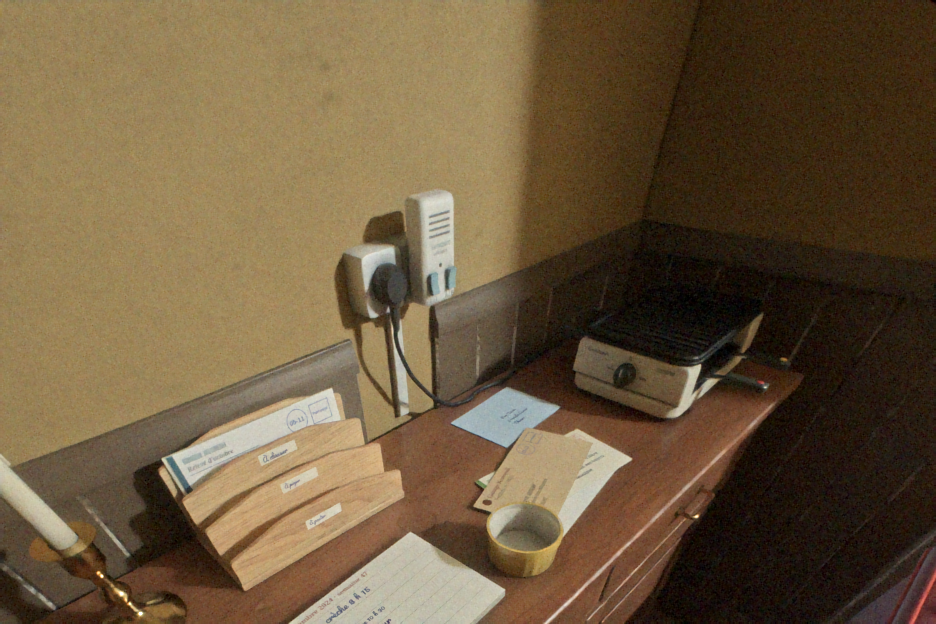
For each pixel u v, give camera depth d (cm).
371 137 50.4
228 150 42.6
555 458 66.7
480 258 69.6
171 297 45.2
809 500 101.2
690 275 92.4
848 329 81.8
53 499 46.0
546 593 51.6
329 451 58.3
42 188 36.4
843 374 85.5
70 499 47.6
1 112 33.4
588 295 93.5
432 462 67.3
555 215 76.0
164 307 45.2
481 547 56.2
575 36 61.8
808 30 68.7
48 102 34.6
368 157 51.1
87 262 40.0
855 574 103.7
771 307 86.8
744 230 84.3
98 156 37.5
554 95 64.1
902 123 67.7
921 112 66.2
